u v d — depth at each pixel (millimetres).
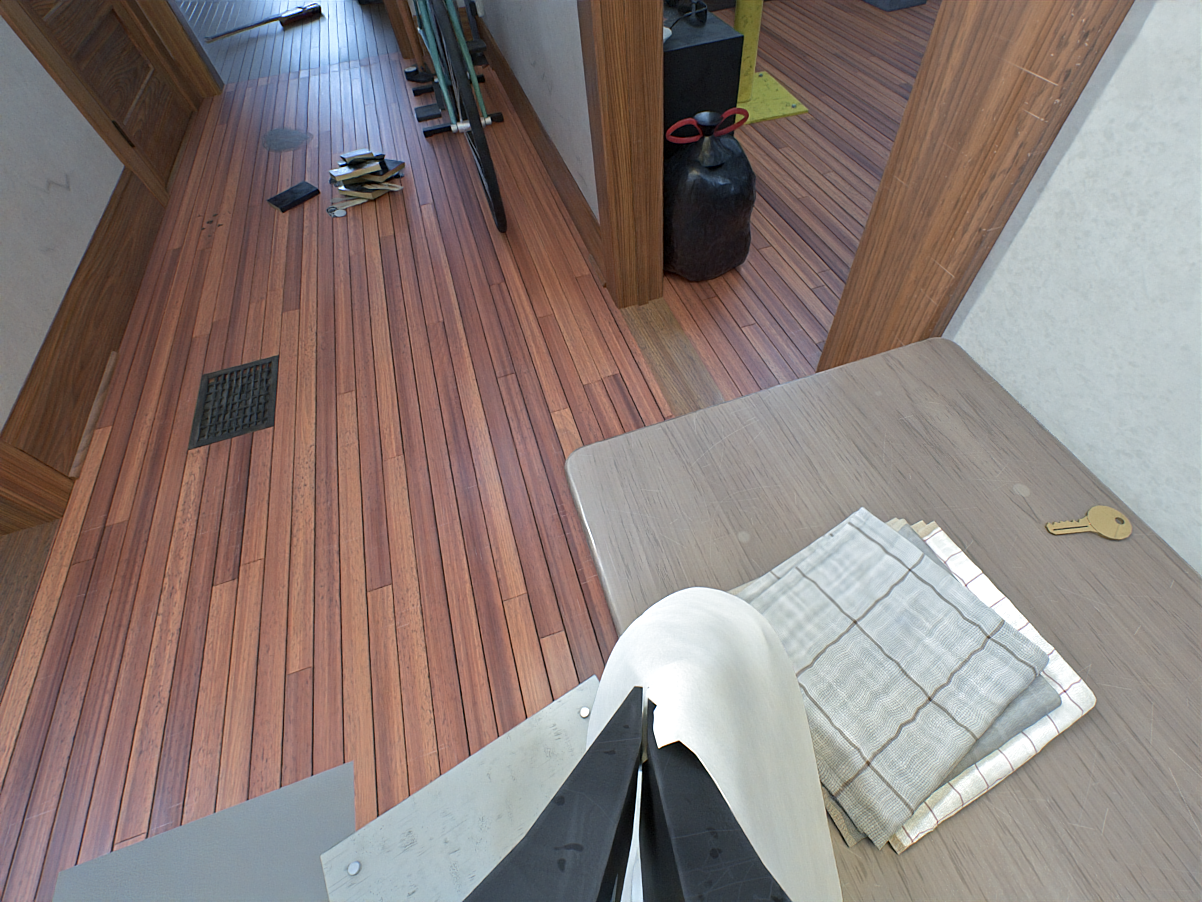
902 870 244
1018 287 393
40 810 969
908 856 247
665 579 331
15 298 1427
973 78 359
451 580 1184
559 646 1087
